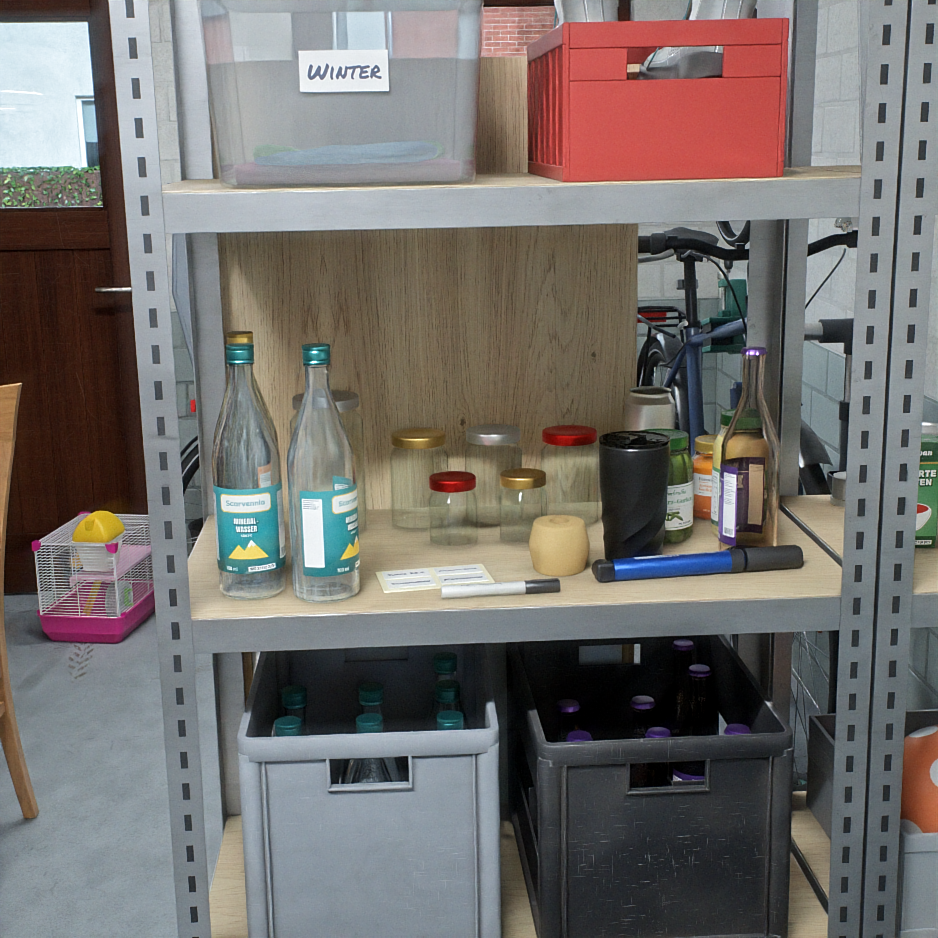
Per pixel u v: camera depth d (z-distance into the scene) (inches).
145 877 116.60
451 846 64.03
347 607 60.72
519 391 77.12
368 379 76.50
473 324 76.12
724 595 61.35
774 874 65.16
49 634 171.31
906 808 68.92
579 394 77.35
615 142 57.43
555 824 63.76
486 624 60.59
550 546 63.87
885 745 62.84
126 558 176.88
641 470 64.18
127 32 54.10
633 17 177.98
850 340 116.44
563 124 57.19
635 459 64.04
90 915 111.15
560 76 58.28
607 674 78.74
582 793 63.77
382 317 75.76
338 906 64.48
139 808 128.58
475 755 63.05
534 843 68.96
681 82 57.02
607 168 57.65
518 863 74.47
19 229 178.44
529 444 77.85
